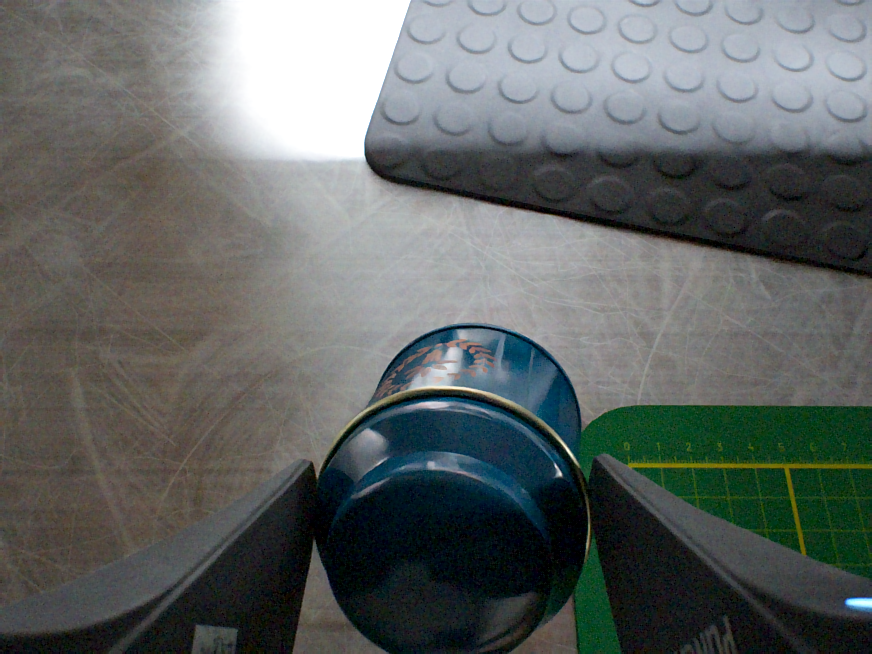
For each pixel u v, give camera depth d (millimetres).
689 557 91
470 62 307
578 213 277
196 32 313
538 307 264
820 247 274
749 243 274
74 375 249
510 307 264
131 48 309
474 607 124
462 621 126
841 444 243
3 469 235
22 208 275
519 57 308
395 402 137
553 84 303
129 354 252
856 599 69
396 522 122
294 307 261
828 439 243
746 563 83
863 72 310
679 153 290
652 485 118
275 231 274
